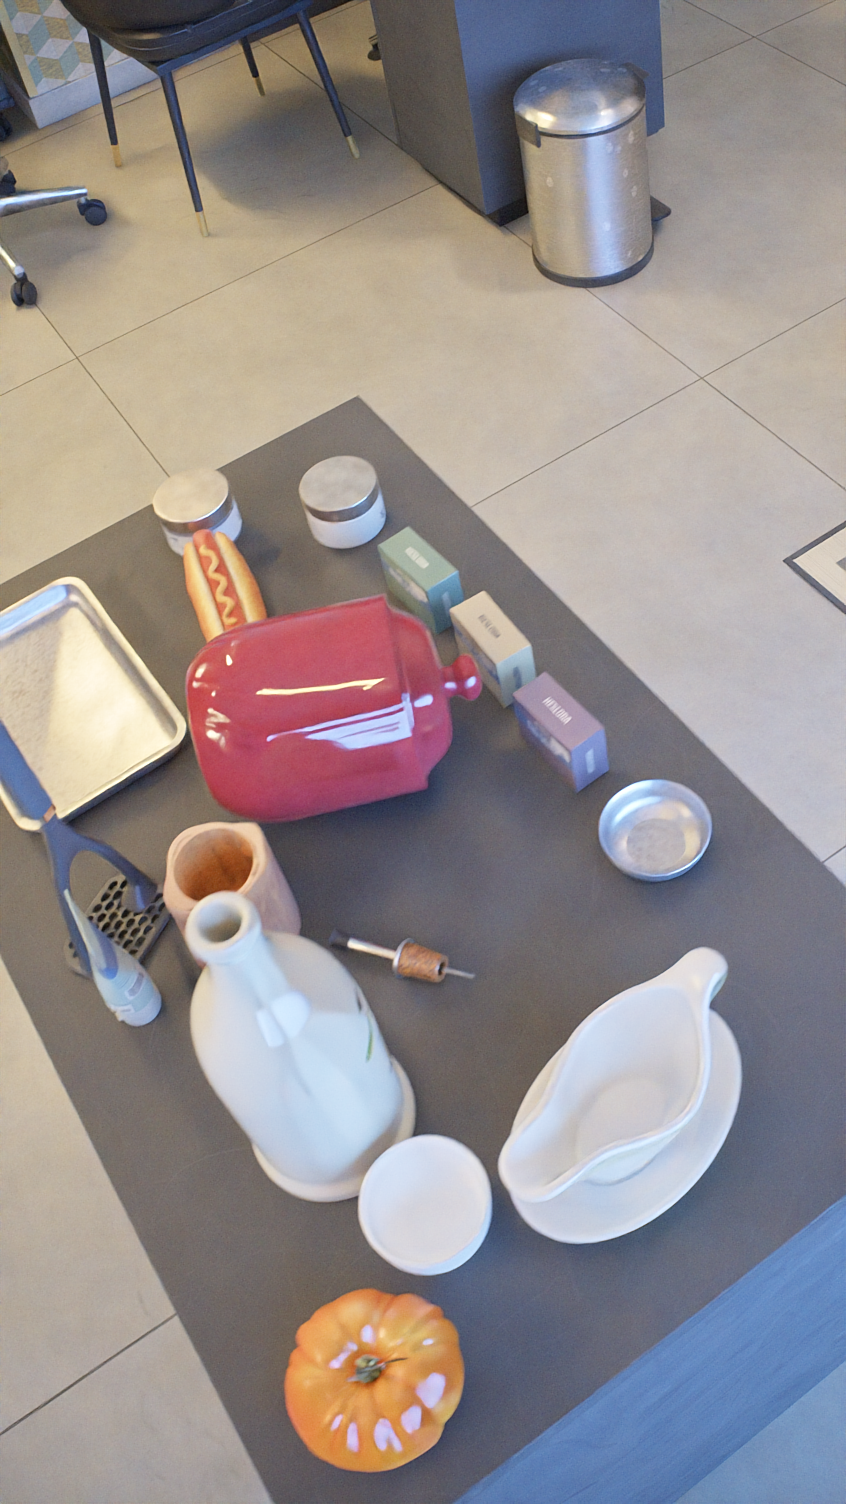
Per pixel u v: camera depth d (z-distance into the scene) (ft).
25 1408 5.287
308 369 9.114
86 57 11.440
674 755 3.746
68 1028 3.423
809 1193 2.987
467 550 4.303
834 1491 4.834
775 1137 3.072
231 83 11.667
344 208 10.263
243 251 10.057
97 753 3.943
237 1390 2.852
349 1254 3.008
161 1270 3.026
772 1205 2.979
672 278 9.307
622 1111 3.078
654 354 8.833
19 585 4.421
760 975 3.321
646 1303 2.880
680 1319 2.853
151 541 4.480
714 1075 3.108
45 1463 5.154
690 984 2.918
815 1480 4.863
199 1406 5.234
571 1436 3.080
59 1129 6.005
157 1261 3.039
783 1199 2.985
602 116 8.436
